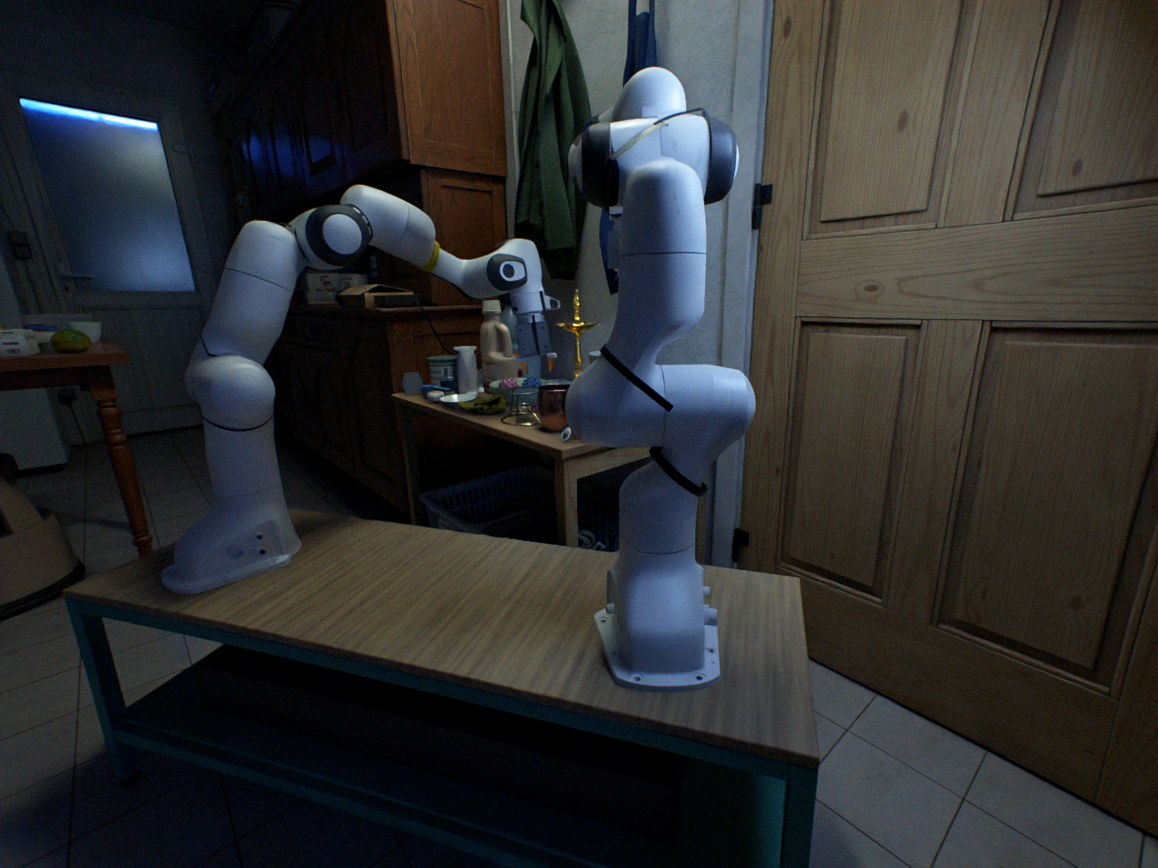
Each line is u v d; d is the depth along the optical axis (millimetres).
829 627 1306
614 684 697
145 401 3680
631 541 755
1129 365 852
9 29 3068
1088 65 832
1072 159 858
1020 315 930
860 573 1227
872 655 1238
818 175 1146
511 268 1281
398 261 1974
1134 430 861
